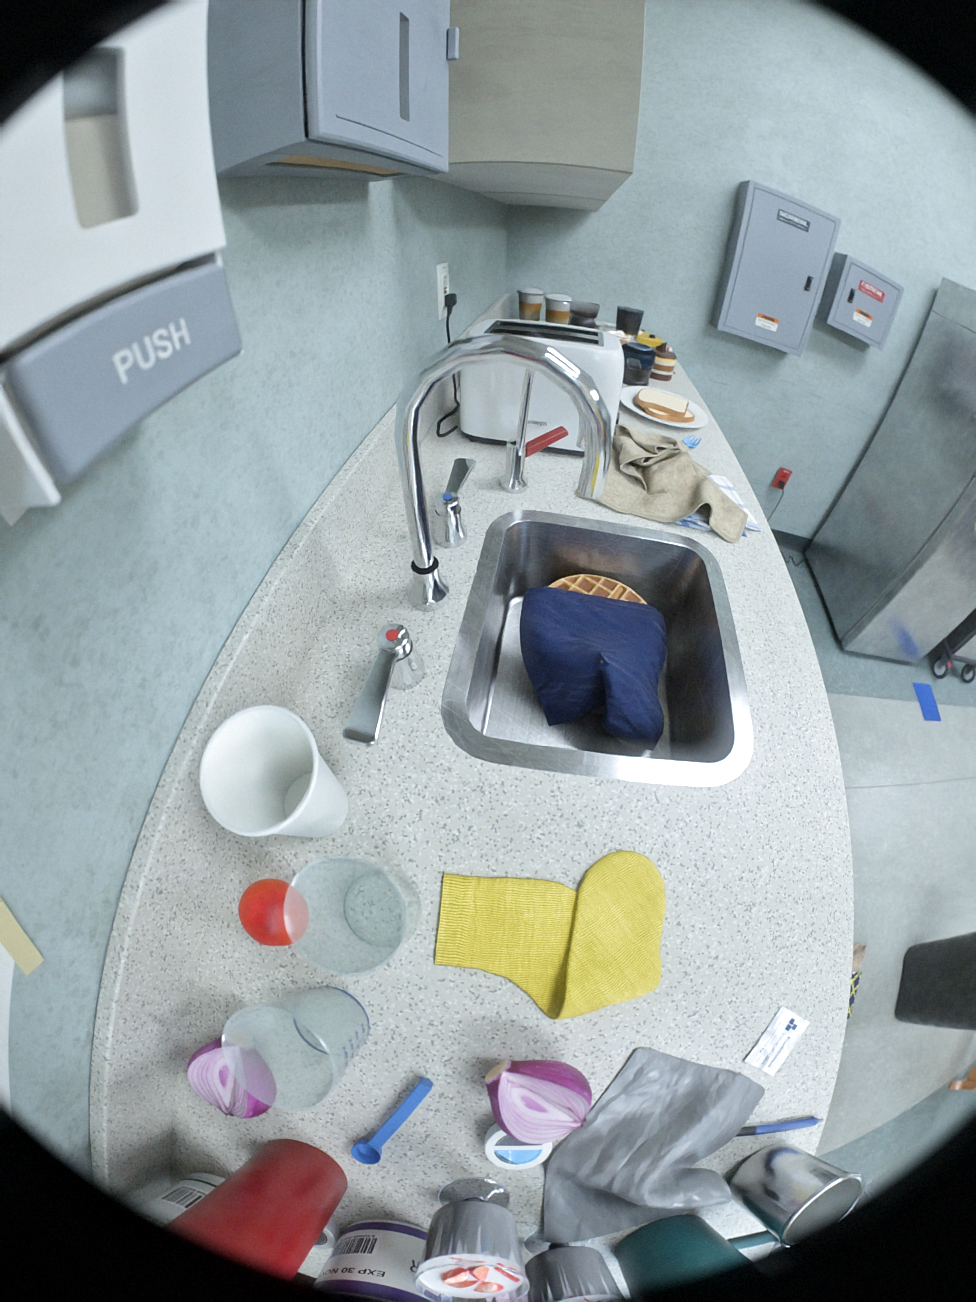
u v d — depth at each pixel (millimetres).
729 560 512
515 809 322
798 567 1824
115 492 170
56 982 85
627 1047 192
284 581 349
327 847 294
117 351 80
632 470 606
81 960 113
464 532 506
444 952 245
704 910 260
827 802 306
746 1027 186
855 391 1155
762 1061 158
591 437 270
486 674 510
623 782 335
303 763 312
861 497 1362
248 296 224
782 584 488
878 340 886
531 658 516
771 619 450
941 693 1323
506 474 570
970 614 1146
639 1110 149
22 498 79
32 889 98
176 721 247
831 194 585
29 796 114
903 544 1097
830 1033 157
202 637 273
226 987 203
